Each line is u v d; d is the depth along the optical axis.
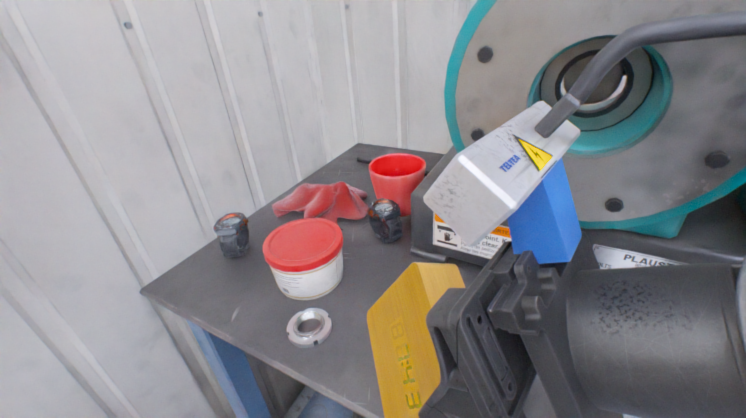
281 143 0.918
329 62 0.971
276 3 0.814
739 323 0.057
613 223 0.362
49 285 0.531
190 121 0.681
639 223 0.350
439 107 0.878
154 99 0.622
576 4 0.282
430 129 0.920
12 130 0.462
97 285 0.590
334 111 1.046
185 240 0.722
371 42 0.883
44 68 0.482
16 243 0.488
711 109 0.273
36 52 0.471
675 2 0.254
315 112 1.018
